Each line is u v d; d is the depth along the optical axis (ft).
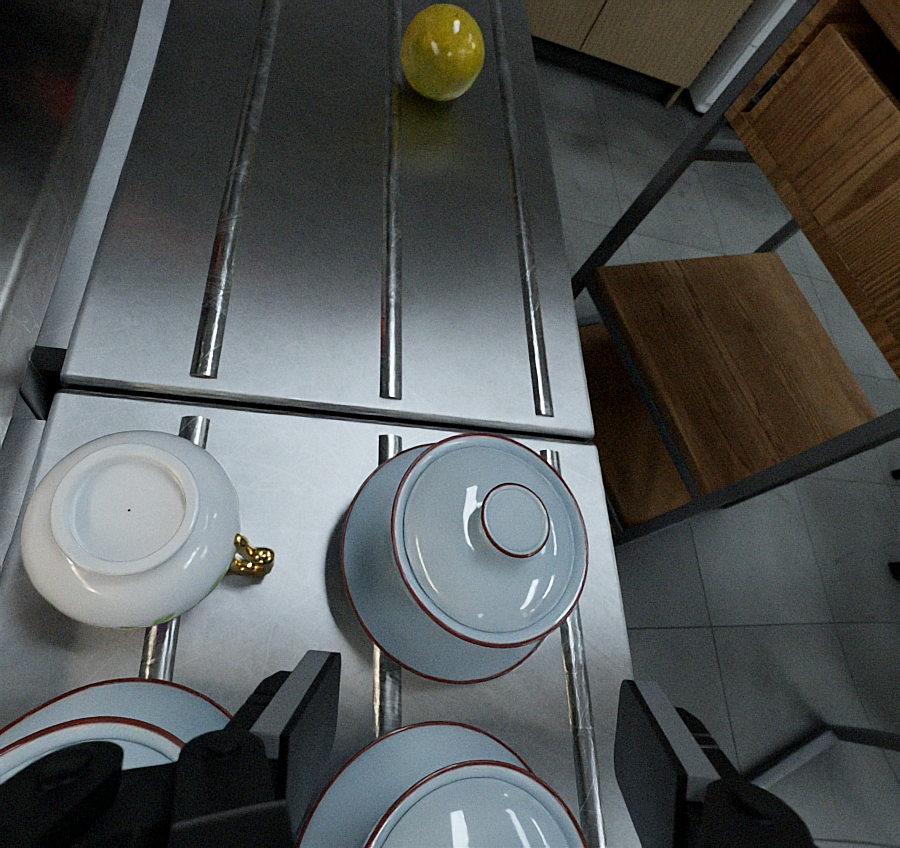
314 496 1.031
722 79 7.150
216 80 1.381
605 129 6.828
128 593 0.676
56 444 0.927
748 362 3.457
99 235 1.116
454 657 0.955
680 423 3.064
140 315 1.068
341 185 1.366
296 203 1.299
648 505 3.663
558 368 1.346
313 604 0.955
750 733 4.138
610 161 6.576
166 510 0.716
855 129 2.045
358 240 1.312
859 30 2.125
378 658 0.947
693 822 0.284
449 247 1.396
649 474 3.771
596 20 6.410
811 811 4.046
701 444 3.049
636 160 6.760
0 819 0.241
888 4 1.970
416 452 1.064
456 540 0.823
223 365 1.080
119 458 0.712
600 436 3.774
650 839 0.326
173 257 1.141
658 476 3.788
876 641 4.883
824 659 4.628
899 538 5.519
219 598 0.913
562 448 1.253
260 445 1.038
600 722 1.026
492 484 0.880
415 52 1.449
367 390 1.156
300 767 0.329
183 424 1.005
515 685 1.006
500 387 1.268
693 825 0.284
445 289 1.336
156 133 1.256
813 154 2.178
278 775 0.302
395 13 1.724
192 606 0.748
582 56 7.041
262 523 0.983
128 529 0.693
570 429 1.283
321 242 1.276
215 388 1.056
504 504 0.832
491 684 0.994
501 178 1.566
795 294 3.933
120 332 1.042
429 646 0.953
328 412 1.126
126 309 1.064
